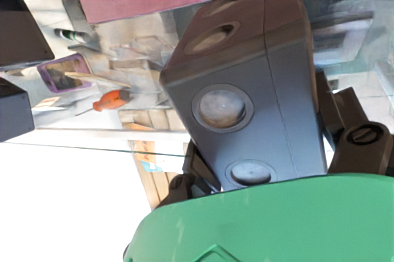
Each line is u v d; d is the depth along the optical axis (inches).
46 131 21.03
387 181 2.23
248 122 4.23
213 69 3.65
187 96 4.10
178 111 4.39
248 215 2.74
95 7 12.02
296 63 3.34
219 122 4.51
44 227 35.45
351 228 2.12
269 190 2.80
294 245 2.27
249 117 4.14
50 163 35.55
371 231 2.04
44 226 35.44
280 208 2.57
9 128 18.81
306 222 2.33
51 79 29.23
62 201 37.34
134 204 50.70
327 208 2.31
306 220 2.35
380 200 2.14
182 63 3.93
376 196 2.17
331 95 3.88
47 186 35.39
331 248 2.10
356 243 2.04
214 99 4.16
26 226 33.55
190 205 3.47
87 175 40.66
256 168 5.23
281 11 3.65
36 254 34.89
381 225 2.03
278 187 2.75
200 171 5.22
